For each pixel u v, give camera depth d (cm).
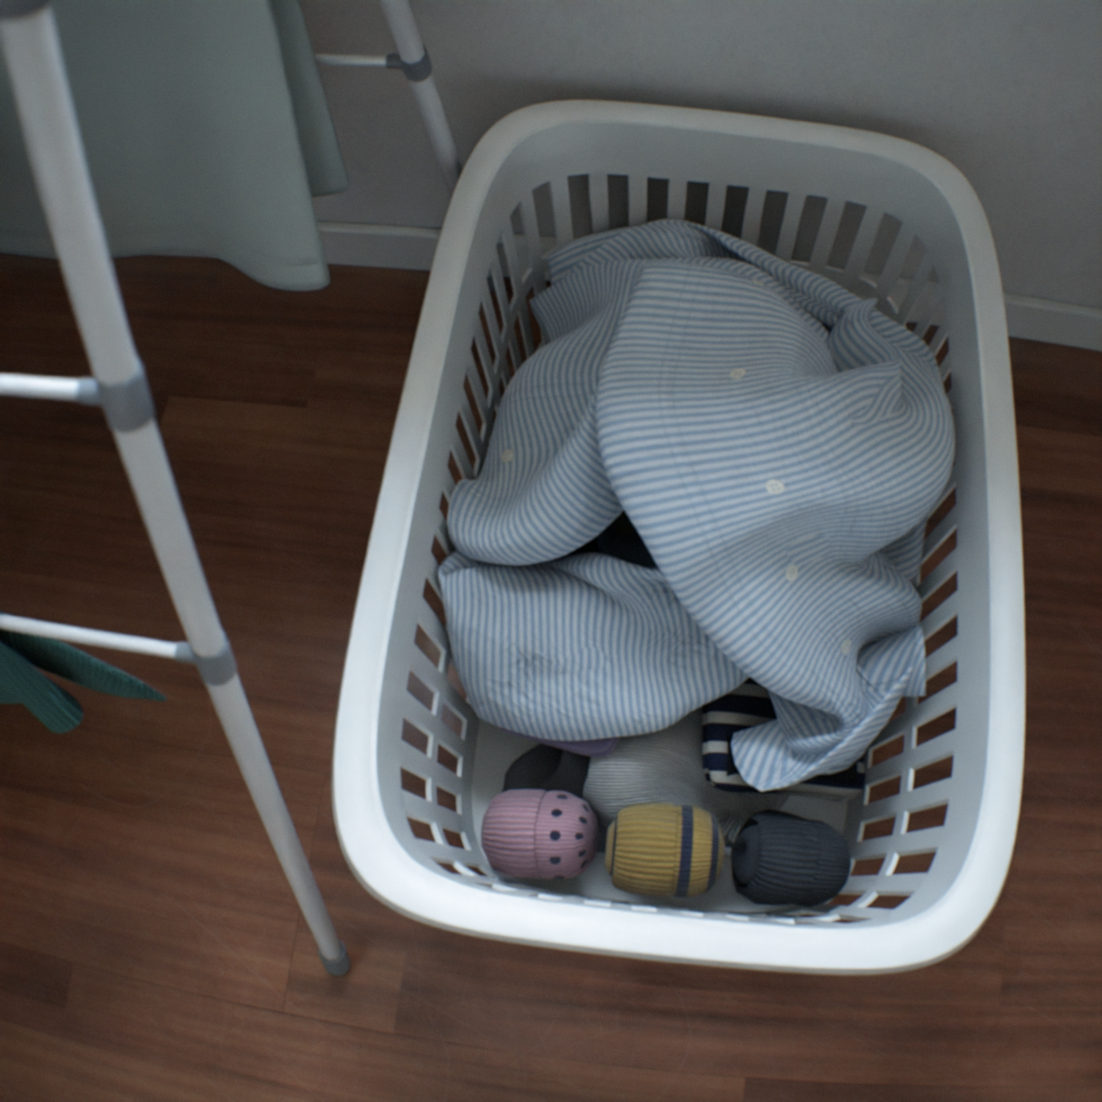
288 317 106.5
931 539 76.9
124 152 67.1
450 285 75.2
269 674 91.4
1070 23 70.2
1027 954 79.4
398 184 98.7
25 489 99.5
